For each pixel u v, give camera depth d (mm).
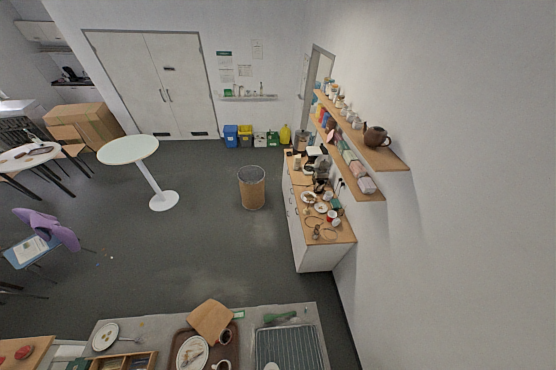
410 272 1061
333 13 1918
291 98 3932
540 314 570
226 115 4100
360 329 1637
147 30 2944
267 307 1282
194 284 2151
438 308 900
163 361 1074
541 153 554
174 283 2153
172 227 2698
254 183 2504
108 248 2442
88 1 2670
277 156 4072
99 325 1187
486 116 683
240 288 2132
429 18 886
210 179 3473
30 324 1847
